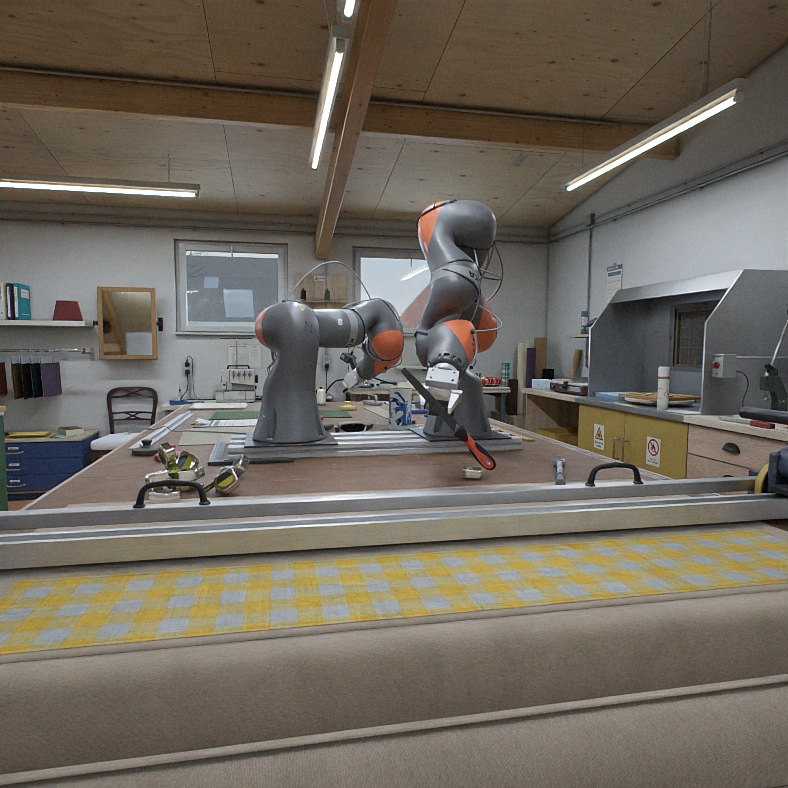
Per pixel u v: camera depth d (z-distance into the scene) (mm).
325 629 701
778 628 750
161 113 3264
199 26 2847
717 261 3595
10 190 4604
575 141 3774
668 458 3141
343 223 5372
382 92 3431
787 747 511
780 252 3147
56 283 4929
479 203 1641
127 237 5011
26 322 4665
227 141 3943
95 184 3951
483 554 955
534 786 463
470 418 1926
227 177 4480
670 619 729
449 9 2779
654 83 3416
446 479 1507
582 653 695
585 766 477
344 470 1611
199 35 2910
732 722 519
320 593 800
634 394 3579
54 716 579
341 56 2224
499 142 3676
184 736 607
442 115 3585
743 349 3007
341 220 5366
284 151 4100
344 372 5488
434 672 658
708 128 3656
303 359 1794
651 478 1530
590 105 3628
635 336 4106
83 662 619
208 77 3247
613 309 4054
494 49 3076
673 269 3992
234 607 757
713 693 550
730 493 2715
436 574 869
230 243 5257
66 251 4924
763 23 2934
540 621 715
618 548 987
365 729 501
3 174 3833
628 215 4490
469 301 1582
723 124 3534
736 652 741
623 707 527
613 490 1171
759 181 3278
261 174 4444
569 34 2976
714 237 3617
